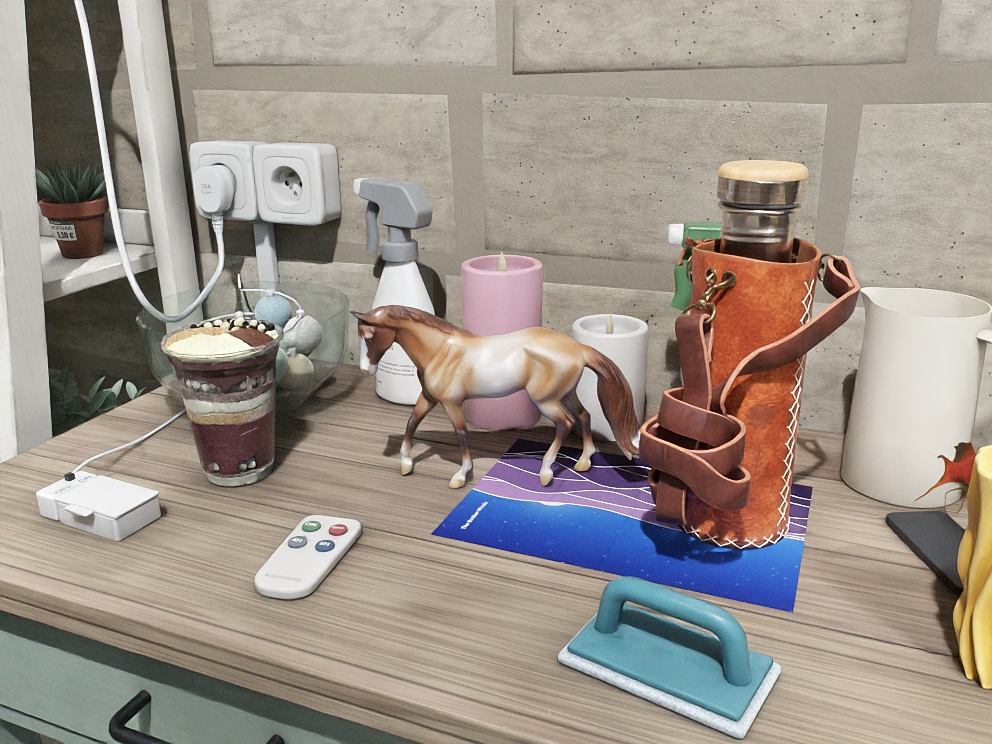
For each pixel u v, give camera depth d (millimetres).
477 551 616
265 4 906
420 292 835
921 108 707
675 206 810
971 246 725
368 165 923
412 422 709
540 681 487
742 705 451
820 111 737
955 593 558
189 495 698
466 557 607
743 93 757
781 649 510
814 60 725
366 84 894
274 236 1002
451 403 674
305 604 558
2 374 815
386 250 826
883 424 656
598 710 465
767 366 555
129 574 593
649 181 812
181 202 987
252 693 554
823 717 458
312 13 889
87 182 939
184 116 996
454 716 464
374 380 935
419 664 502
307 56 907
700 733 449
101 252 984
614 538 627
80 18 812
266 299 881
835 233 764
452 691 481
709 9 743
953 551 595
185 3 946
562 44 800
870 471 672
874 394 658
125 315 1134
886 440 657
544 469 696
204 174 925
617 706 468
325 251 981
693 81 770
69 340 1191
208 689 571
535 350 655
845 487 695
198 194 937
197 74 971
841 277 576
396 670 497
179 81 983
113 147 1050
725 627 459
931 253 738
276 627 536
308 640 524
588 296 872
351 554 613
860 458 679
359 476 725
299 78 922
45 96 1065
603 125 812
